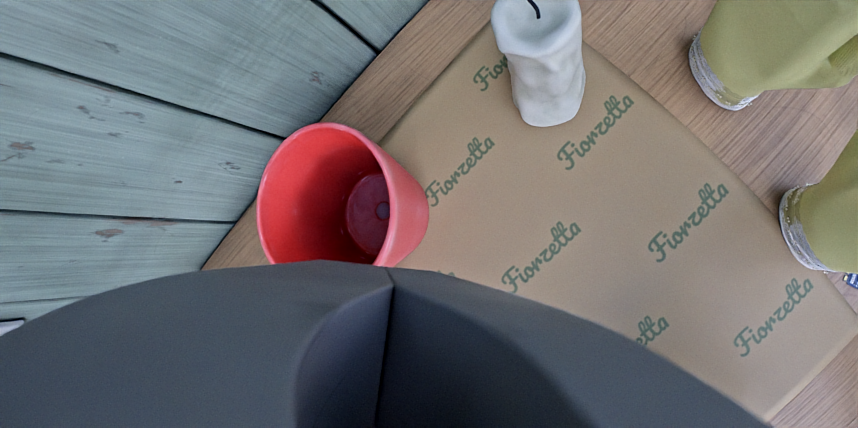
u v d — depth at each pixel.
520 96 0.250
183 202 0.326
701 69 0.220
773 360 0.198
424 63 0.320
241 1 0.222
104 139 0.225
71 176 0.224
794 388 0.189
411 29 0.328
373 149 0.222
